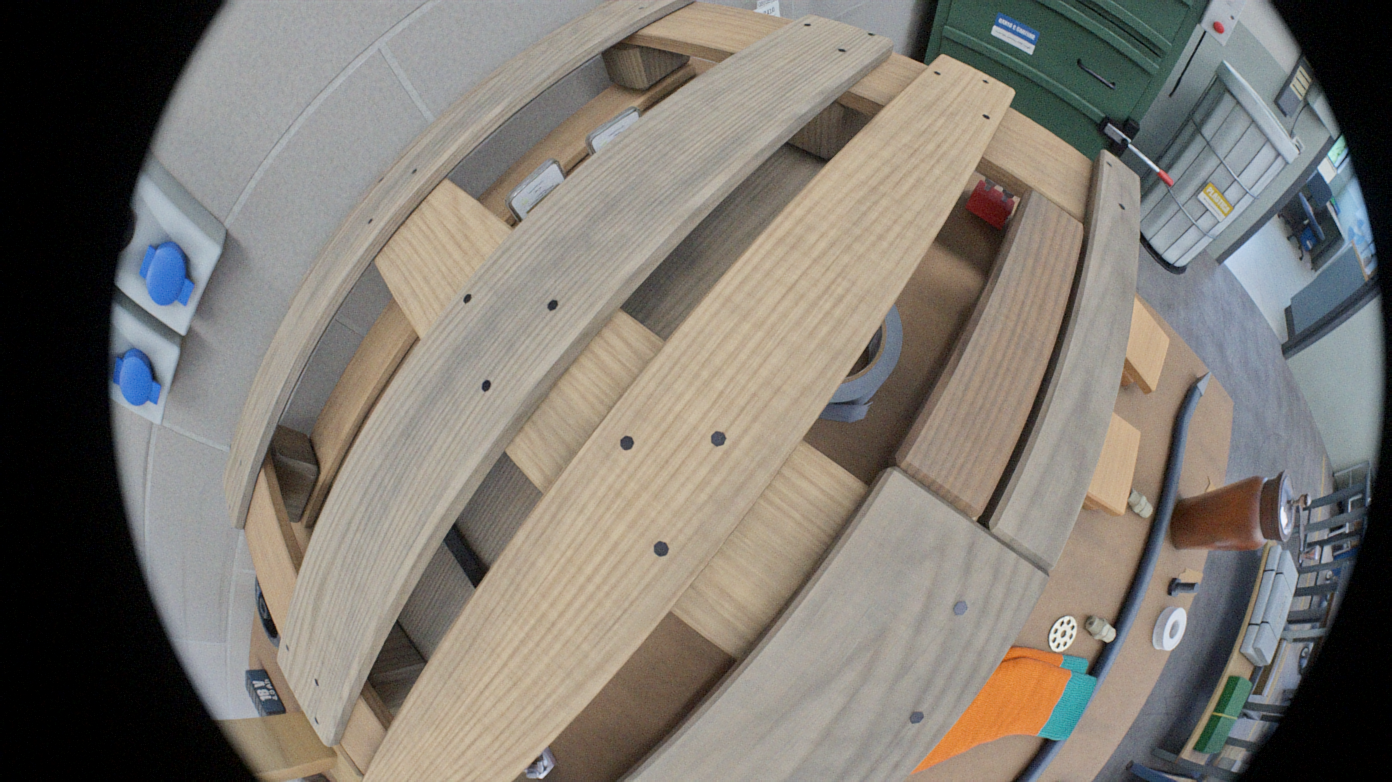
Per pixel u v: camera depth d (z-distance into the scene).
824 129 0.333
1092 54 0.746
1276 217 1.365
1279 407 0.871
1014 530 0.148
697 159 0.227
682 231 0.220
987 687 0.214
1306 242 1.178
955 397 0.170
